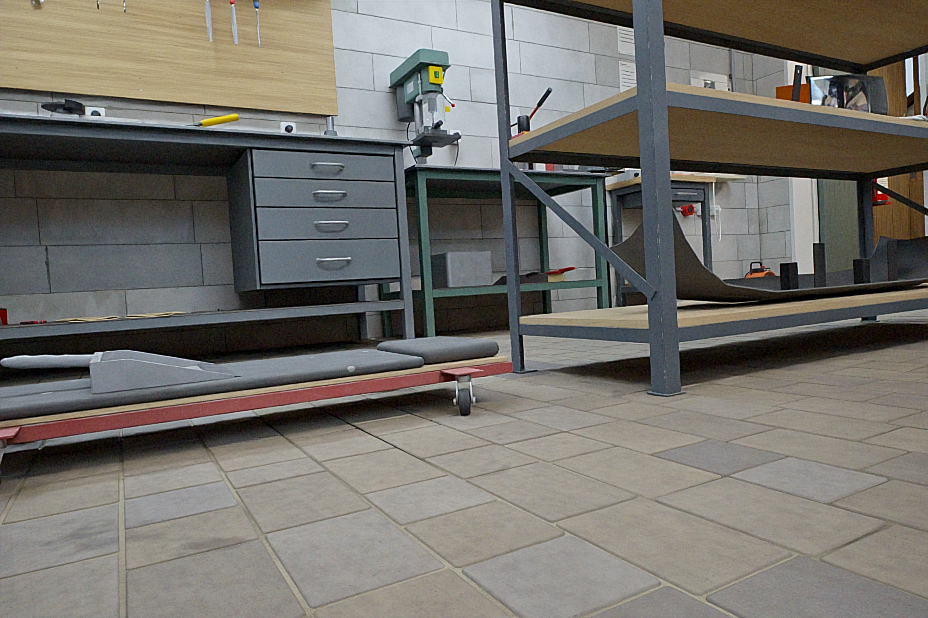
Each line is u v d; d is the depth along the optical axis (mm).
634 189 3933
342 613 466
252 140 2382
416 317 3443
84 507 752
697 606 445
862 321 2515
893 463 732
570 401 1228
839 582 465
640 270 1514
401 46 3399
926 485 657
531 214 3823
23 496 813
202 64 2871
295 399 1061
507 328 3404
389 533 614
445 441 967
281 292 3084
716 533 566
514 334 1673
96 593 522
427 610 462
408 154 3421
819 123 1469
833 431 890
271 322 3058
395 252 2681
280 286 2473
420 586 500
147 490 805
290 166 2461
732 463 771
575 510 643
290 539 612
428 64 3022
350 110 3258
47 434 888
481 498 698
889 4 1914
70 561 593
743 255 4804
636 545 551
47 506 764
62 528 685
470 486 742
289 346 3057
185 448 1027
